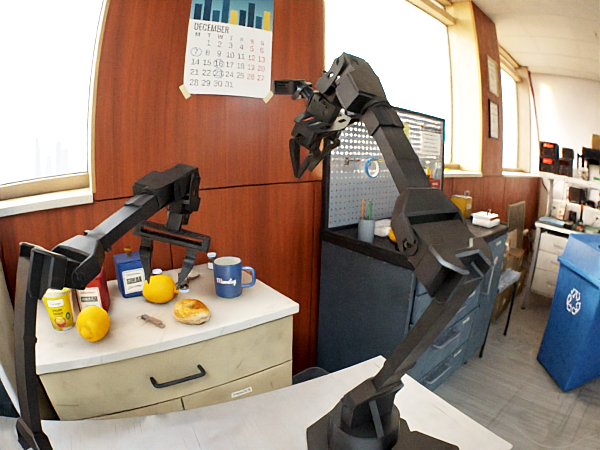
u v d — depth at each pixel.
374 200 1.554
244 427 0.592
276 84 0.552
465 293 0.345
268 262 1.332
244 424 0.601
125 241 0.981
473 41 2.153
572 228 2.054
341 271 1.344
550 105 3.459
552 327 1.555
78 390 0.548
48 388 0.501
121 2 0.777
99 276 0.704
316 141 0.530
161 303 0.826
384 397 0.513
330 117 0.538
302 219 1.392
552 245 2.138
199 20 0.957
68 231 0.857
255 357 0.823
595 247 1.311
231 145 1.143
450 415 0.593
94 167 0.875
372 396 0.465
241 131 1.154
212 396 0.764
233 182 1.177
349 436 0.483
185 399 0.718
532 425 1.128
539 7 1.657
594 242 1.404
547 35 2.137
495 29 2.384
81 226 0.882
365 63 0.482
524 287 2.845
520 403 1.325
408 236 0.354
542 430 1.062
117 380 0.606
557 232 2.234
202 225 1.138
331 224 1.418
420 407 0.635
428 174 1.727
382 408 0.520
